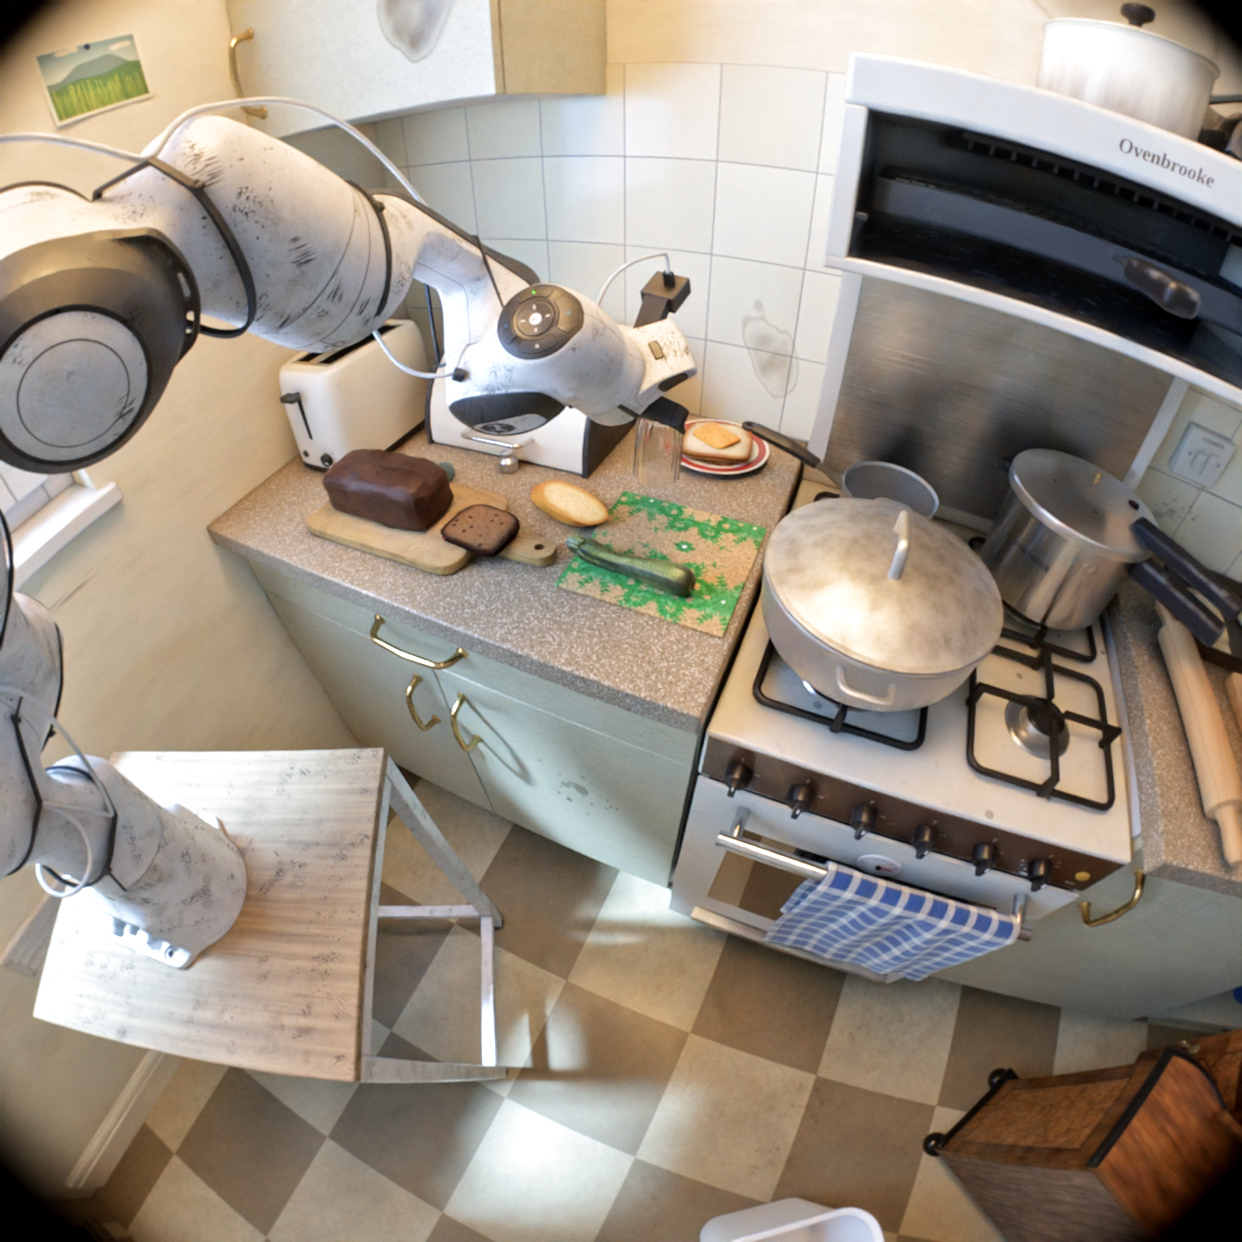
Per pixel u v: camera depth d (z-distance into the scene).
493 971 1.076
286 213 0.231
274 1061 0.410
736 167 0.715
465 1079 0.730
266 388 0.881
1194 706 0.532
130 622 0.755
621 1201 0.827
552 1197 0.831
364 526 0.803
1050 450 0.711
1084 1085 0.631
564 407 0.530
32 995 0.600
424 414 1.020
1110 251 0.356
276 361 0.880
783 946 1.043
